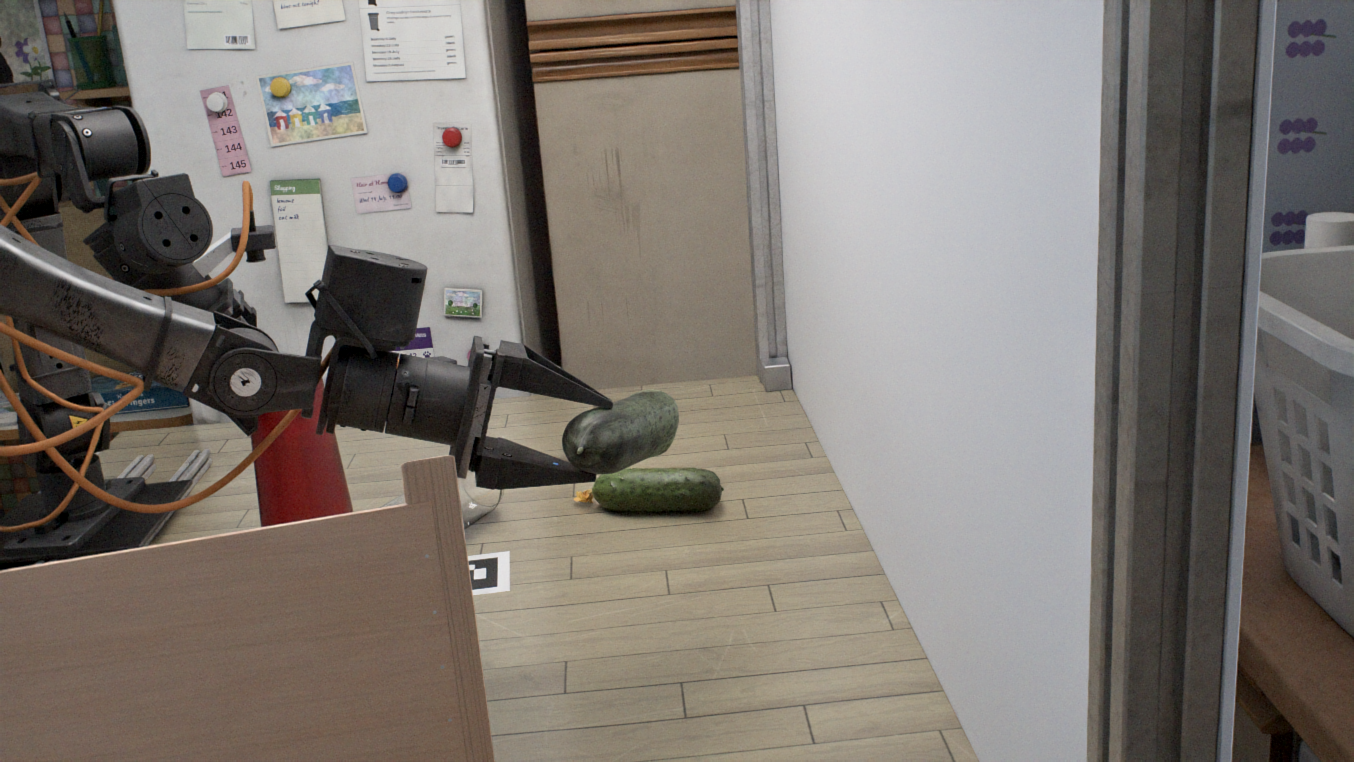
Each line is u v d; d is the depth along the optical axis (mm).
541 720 1027
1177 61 450
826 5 1272
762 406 1722
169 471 1645
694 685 1060
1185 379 494
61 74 2555
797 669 1073
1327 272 1132
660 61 2229
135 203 1040
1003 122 744
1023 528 775
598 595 1228
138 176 1082
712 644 1123
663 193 2288
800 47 1456
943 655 1015
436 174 2004
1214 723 529
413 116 1979
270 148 1990
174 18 1932
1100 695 551
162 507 925
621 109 2244
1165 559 516
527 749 989
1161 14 445
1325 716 902
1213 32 450
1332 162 1292
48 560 1359
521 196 2231
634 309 2348
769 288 1787
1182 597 518
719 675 1073
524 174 2297
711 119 2251
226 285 1173
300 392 942
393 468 1597
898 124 1008
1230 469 496
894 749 955
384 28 1940
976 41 783
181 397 2317
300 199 2002
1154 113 455
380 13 1933
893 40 1000
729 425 1660
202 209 1064
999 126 752
